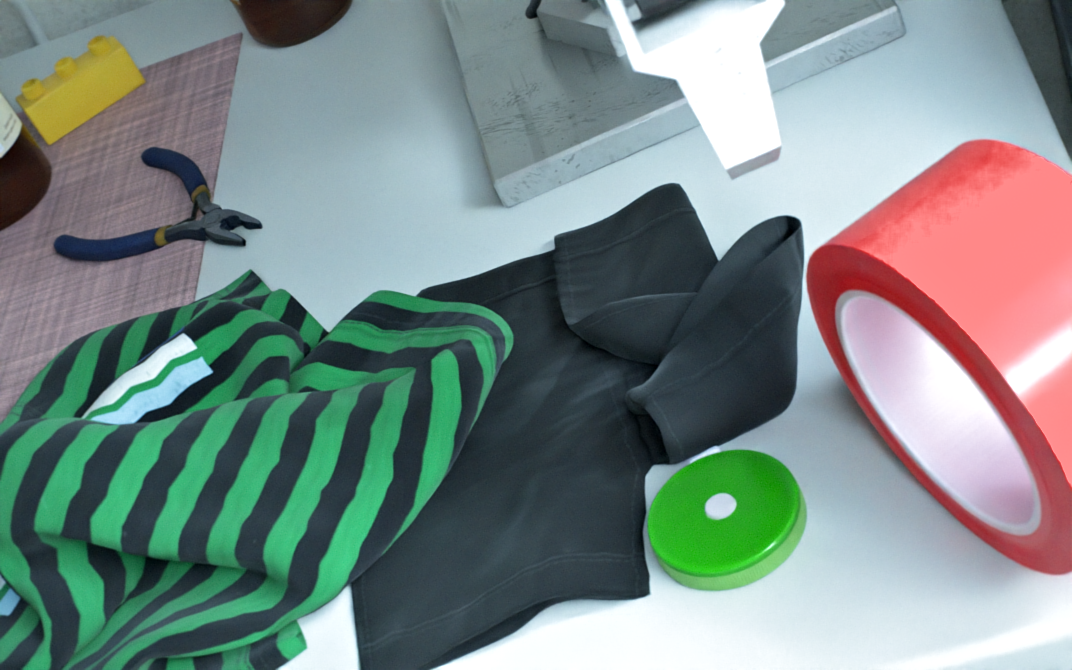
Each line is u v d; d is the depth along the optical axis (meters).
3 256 0.849
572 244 0.682
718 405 0.577
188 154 0.854
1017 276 0.442
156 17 0.979
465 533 0.598
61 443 0.625
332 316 0.719
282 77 0.878
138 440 0.626
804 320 0.616
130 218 0.831
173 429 0.631
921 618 0.510
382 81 0.839
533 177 0.719
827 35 0.706
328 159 0.807
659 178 0.705
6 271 0.838
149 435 0.628
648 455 0.591
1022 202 0.453
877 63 0.706
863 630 0.514
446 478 0.622
